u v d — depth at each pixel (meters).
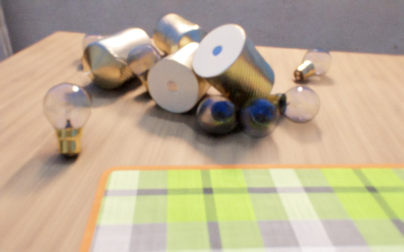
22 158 0.336
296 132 0.401
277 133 0.398
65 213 0.275
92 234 0.255
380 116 0.446
